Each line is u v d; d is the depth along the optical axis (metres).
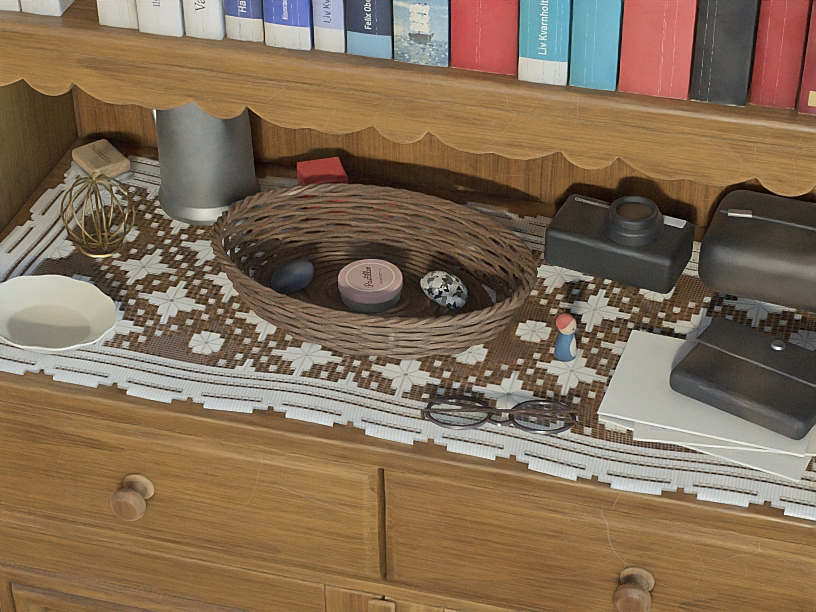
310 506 1.459
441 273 1.531
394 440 1.407
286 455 1.439
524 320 1.532
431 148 1.677
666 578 1.398
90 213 1.670
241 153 1.628
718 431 1.399
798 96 1.245
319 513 1.460
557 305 1.545
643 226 1.538
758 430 1.399
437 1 1.254
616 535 1.386
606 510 1.380
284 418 1.432
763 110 1.230
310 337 1.494
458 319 1.444
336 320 1.452
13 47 1.364
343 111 1.317
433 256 1.596
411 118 1.304
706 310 1.537
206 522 1.503
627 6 1.214
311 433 1.417
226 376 1.476
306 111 1.326
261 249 1.598
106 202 1.681
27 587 1.613
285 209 1.601
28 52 1.363
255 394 1.451
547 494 1.381
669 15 1.209
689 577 1.391
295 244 1.611
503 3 1.242
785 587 1.370
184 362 1.486
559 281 1.573
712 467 1.375
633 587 1.378
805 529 1.331
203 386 1.460
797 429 1.377
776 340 1.448
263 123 1.713
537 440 1.406
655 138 1.259
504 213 1.657
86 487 1.519
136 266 1.597
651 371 1.460
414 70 1.280
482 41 1.264
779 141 1.227
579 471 1.373
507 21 1.250
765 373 1.421
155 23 1.323
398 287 1.524
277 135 1.716
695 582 1.392
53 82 1.373
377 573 1.490
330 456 1.420
